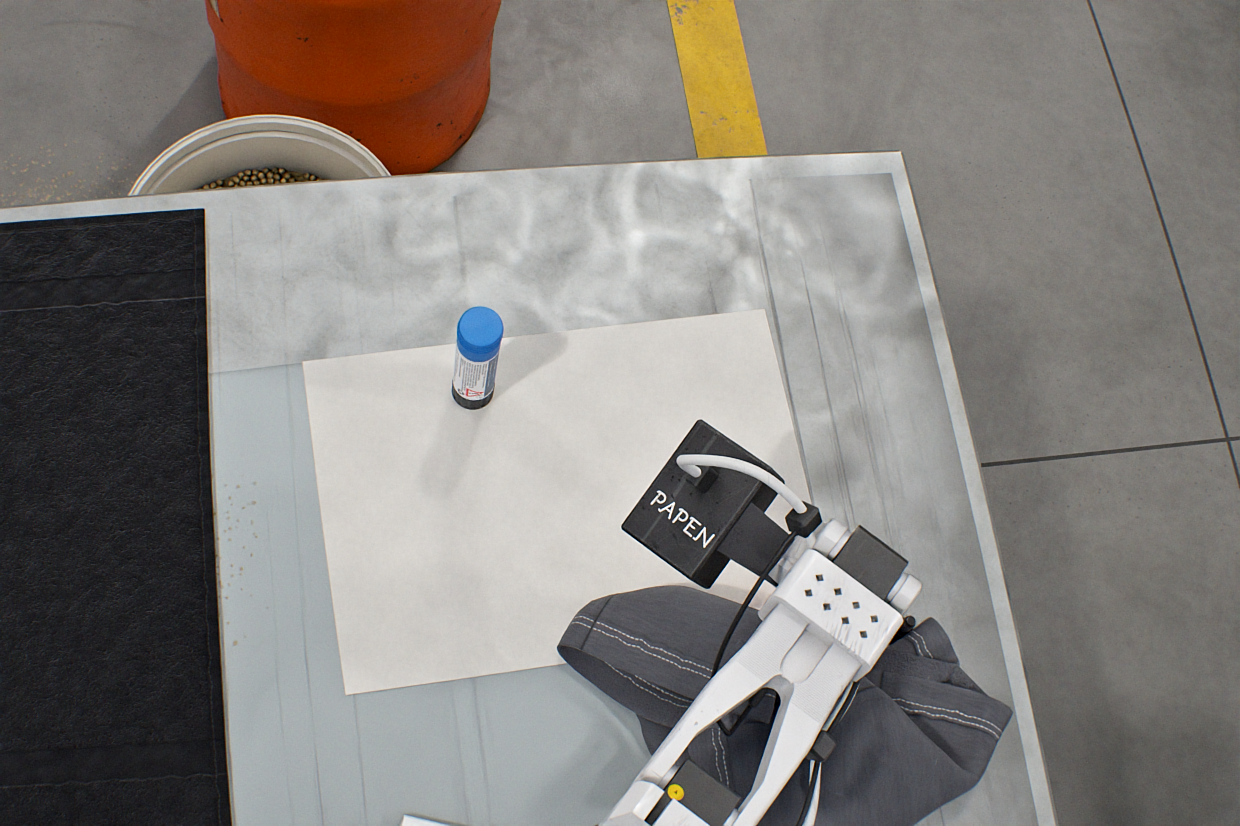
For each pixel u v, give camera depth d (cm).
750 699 75.9
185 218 94.7
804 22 220.3
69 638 83.8
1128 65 227.1
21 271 91.7
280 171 167.2
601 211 99.7
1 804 79.6
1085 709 186.7
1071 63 225.3
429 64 178.4
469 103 196.6
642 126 209.2
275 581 87.3
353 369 92.9
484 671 87.1
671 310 97.7
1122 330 208.5
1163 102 225.4
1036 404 201.9
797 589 65.6
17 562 84.9
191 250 93.9
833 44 219.5
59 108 197.5
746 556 72.5
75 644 83.7
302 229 96.1
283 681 85.2
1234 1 236.5
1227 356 209.7
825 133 213.3
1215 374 208.2
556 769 85.7
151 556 86.3
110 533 86.4
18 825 79.4
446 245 97.1
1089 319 208.3
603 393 94.7
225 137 161.2
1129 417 203.4
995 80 221.7
